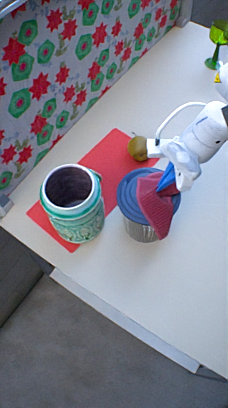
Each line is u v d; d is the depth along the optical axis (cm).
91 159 108.6
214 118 54.1
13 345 164.9
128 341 165.9
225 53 133.7
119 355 162.6
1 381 155.7
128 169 106.5
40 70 84.9
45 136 104.2
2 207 97.6
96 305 153.0
